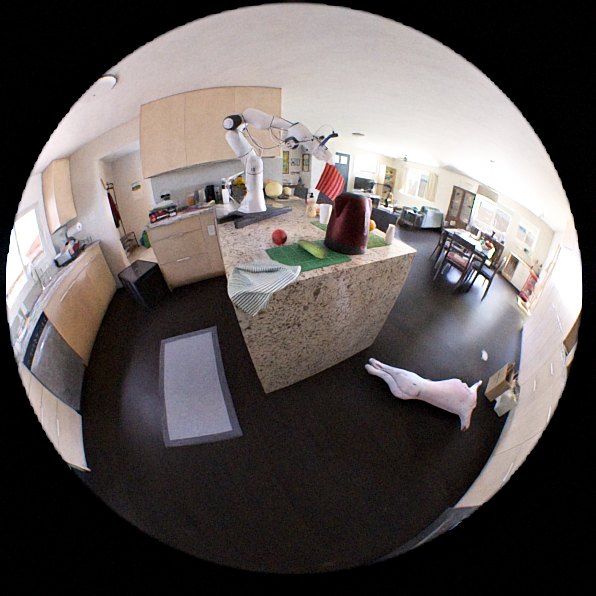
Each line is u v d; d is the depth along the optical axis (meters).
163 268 1.670
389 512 0.279
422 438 0.681
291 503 0.450
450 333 1.391
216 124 1.195
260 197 1.059
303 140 0.703
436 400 0.792
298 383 1.126
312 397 1.042
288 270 0.557
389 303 1.013
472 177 2.720
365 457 0.674
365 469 0.605
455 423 0.671
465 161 1.875
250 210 1.084
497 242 2.628
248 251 0.719
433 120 1.038
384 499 0.385
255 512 0.374
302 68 0.682
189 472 0.519
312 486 0.549
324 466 0.657
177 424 0.773
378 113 1.528
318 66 0.629
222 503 0.390
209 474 0.548
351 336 1.032
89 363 0.865
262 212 1.088
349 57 0.415
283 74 0.797
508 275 2.423
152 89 0.410
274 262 0.610
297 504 0.444
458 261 1.799
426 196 4.831
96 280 1.307
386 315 1.115
